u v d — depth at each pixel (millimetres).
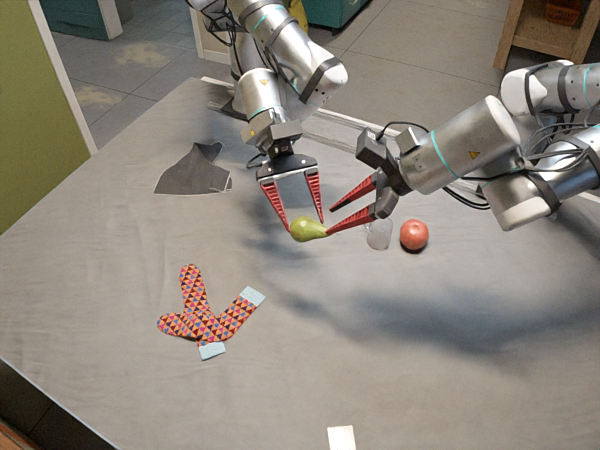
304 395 1011
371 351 1077
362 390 1013
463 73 3296
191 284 1215
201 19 3286
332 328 1122
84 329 1137
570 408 952
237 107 1698
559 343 1062
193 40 3775
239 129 1673
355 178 1478
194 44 3723
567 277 1190
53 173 2108
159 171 1534
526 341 1072
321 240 1310
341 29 3815
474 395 991
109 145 1643
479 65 3375
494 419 951
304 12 3501
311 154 1564
